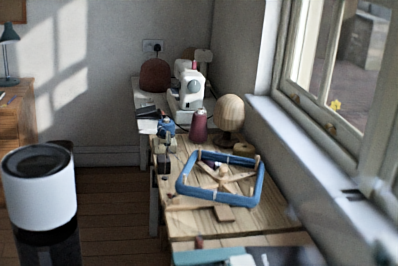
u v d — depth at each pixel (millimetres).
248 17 2029
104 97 2847
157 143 1815
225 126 1866
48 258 1245
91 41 2648
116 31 2657
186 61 2231
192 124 1929
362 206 1150
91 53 2684
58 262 1273
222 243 1302
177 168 1725
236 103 1852
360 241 1035
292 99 1797
